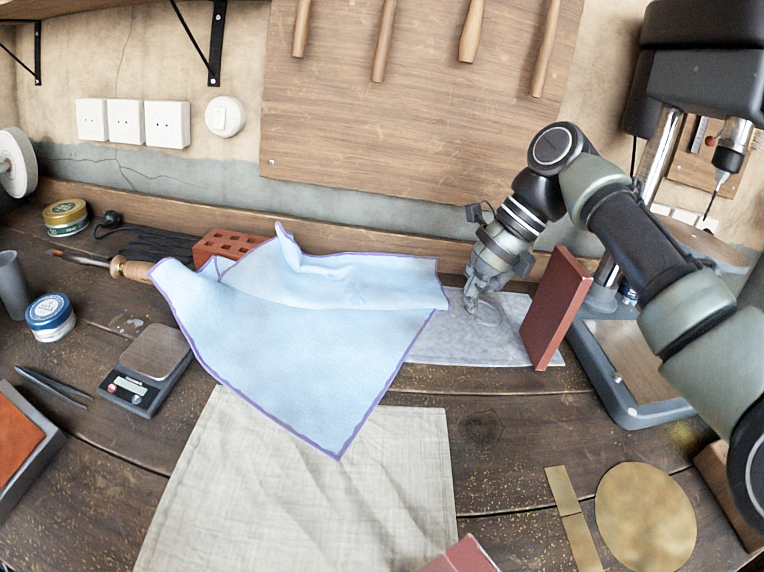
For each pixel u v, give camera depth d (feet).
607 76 1.631
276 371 1.097
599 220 0.883
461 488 0.817
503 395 1.209
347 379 1.142
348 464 0.835
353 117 1.626
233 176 1.771
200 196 1.807
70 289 1.094
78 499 0.426
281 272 1.536
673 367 0.552
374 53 1.417
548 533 0.677
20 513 0.280
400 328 1.450
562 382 1.294
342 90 1.565
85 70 1.386
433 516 0.719
